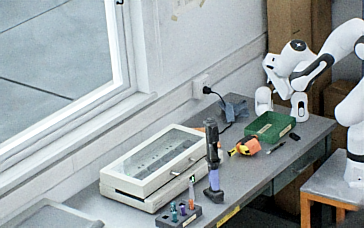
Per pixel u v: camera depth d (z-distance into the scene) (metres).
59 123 3.985
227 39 4.646
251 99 4.653
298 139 4.269
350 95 4.019
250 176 4.044
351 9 4.915
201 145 4.057
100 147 4.064
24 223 3.717
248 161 4.151
